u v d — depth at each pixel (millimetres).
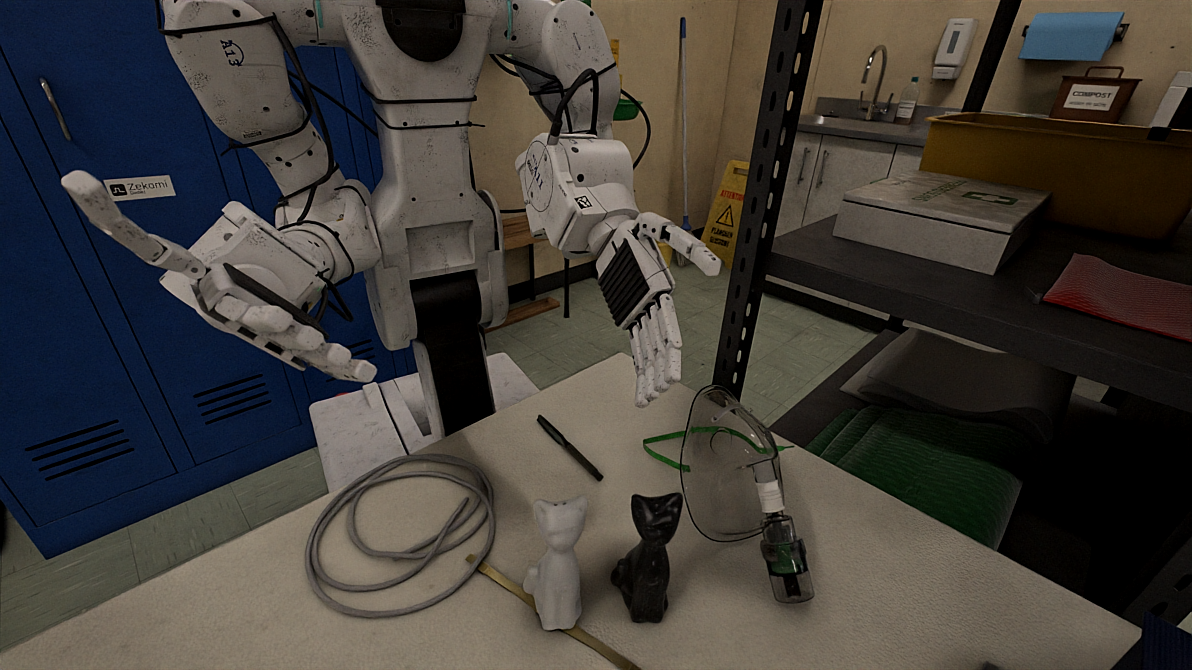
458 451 567
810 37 545
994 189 765
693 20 2791
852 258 649
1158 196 750
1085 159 790
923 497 738
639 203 3041
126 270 1145
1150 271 653
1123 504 751
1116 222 791
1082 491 891
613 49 2458
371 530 470
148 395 1262
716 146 3377
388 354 1690
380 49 645
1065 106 2001
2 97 934
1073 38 1986
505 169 2301
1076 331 488
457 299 890
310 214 752
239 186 1235
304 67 1238
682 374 2096
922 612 421
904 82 2548
